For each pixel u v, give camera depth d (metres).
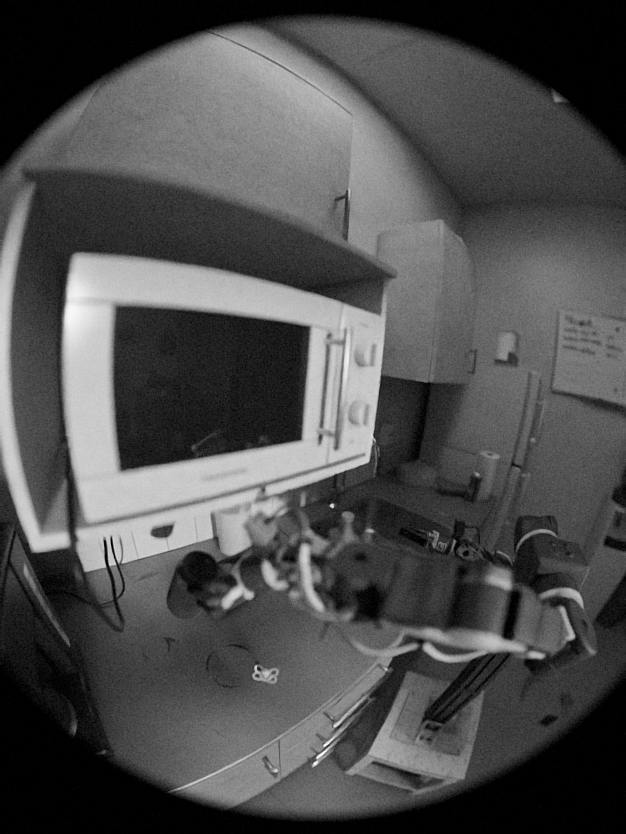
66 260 0.312
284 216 0.281
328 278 0.524
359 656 0.456
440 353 1.003
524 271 1.543
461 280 1.064
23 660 0.111
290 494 1.037
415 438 1.744
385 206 1.080
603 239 1.023
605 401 1.209
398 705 0.577
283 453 0.377
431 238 0.906
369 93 0.787
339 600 0.274
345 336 0.355
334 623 0.268
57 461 0.338
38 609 0.218
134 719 0.224
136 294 0.207
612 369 1.176
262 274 0.520
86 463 0.203
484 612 0.186
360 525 1.200
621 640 0.738
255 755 0.233
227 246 0.363
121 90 0.150
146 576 0.593
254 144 0.336
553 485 1.551
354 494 1.236
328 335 0.388
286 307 0.328
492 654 0.377
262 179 0.372
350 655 0.458
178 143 0.257
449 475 1.512
